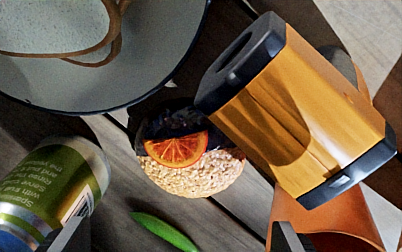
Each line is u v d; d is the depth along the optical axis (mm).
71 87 305
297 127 143
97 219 384
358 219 239
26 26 265
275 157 152
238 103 142
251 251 374
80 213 287
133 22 284
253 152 154
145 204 366
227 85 140
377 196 326
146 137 316
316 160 148
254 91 139
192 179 323
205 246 380
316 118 141
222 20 278
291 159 150
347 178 148
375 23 264
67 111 307
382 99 288
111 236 392
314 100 140
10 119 344
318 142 145
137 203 367
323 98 140
